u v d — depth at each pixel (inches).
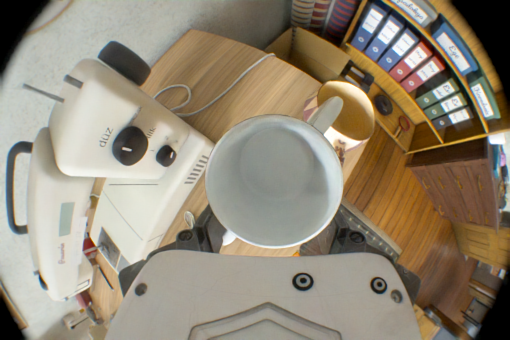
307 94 12.32
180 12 10.56
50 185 2.78
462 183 16.18
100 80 2.84
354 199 39.83
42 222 2.67
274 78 12.57
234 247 12.98
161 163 7.73
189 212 13.08
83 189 4.47
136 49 10.53
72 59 5.11
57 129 2.79
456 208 21.47
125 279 2.40
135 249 10.12
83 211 4.95
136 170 6.86
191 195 13.29
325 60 27.52
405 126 34.63
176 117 7.88
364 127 9.22
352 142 7.98
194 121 13.25
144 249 10.53
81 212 4.80
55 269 3.41
